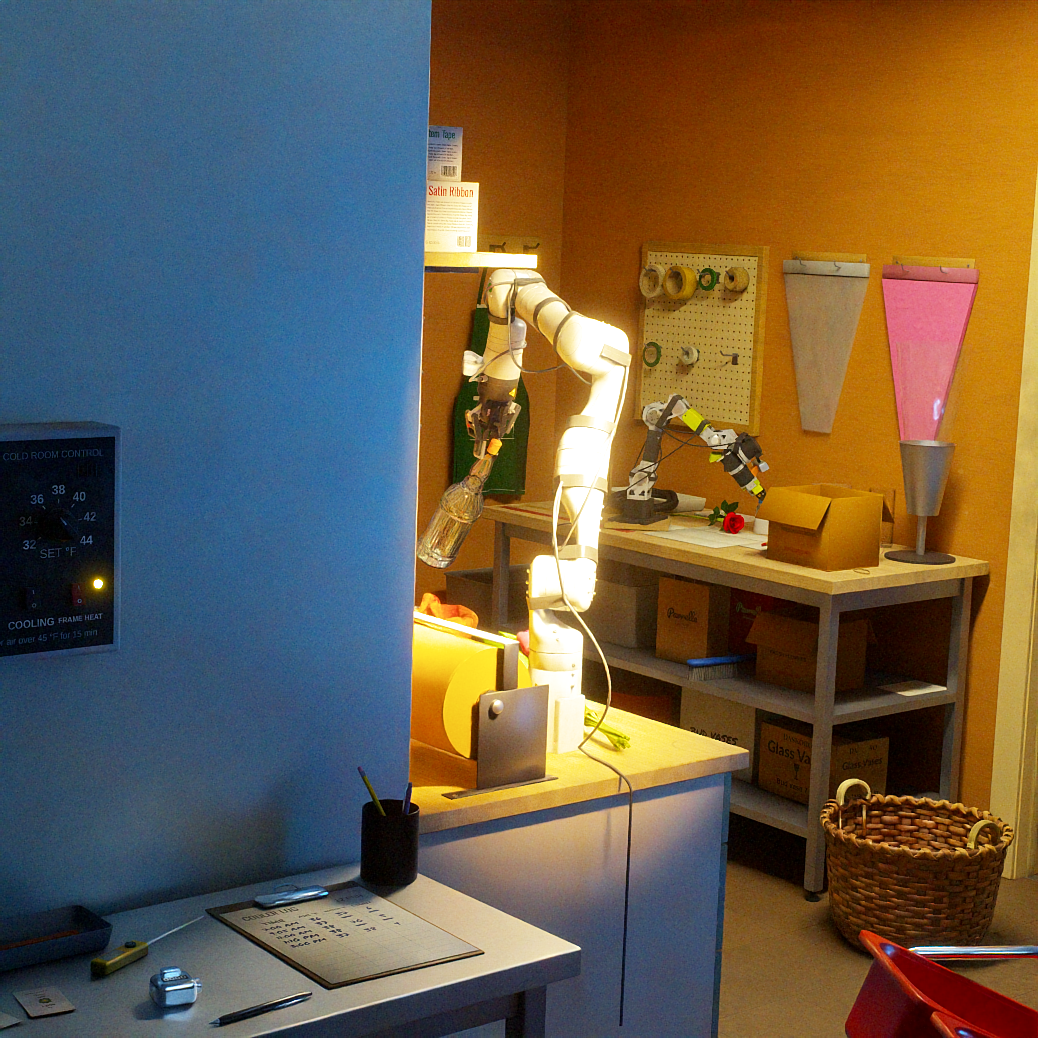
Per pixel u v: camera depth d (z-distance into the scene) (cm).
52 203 244.7
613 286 688.2
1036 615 562.3
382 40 271.9
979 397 571.6
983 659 576.6
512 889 317.9
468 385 685.3
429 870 306.4
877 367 599.9
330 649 280.3
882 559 566.9
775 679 574.7
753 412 636.7
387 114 274.0
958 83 570.4
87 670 256.5
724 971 493.6
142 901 266.5
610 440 335.8
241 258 262.6
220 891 270.5
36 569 241.8
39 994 232.2
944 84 574.2
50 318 246.6
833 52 605.4
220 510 265.8
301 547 274.8
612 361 345.4
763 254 629.1
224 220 260.2
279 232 265.7
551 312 353.8
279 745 277.0
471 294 685.4
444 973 244.0
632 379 683.8
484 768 314.7
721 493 654.2
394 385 281.0
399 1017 236.7
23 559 240.5
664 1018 344.3
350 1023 232.2
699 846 344.0
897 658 601.3
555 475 341.8
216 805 271.8
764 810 561.6
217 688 269.3
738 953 506.2
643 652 611.6
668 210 664.8
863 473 606.8
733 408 644.0
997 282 564.3
